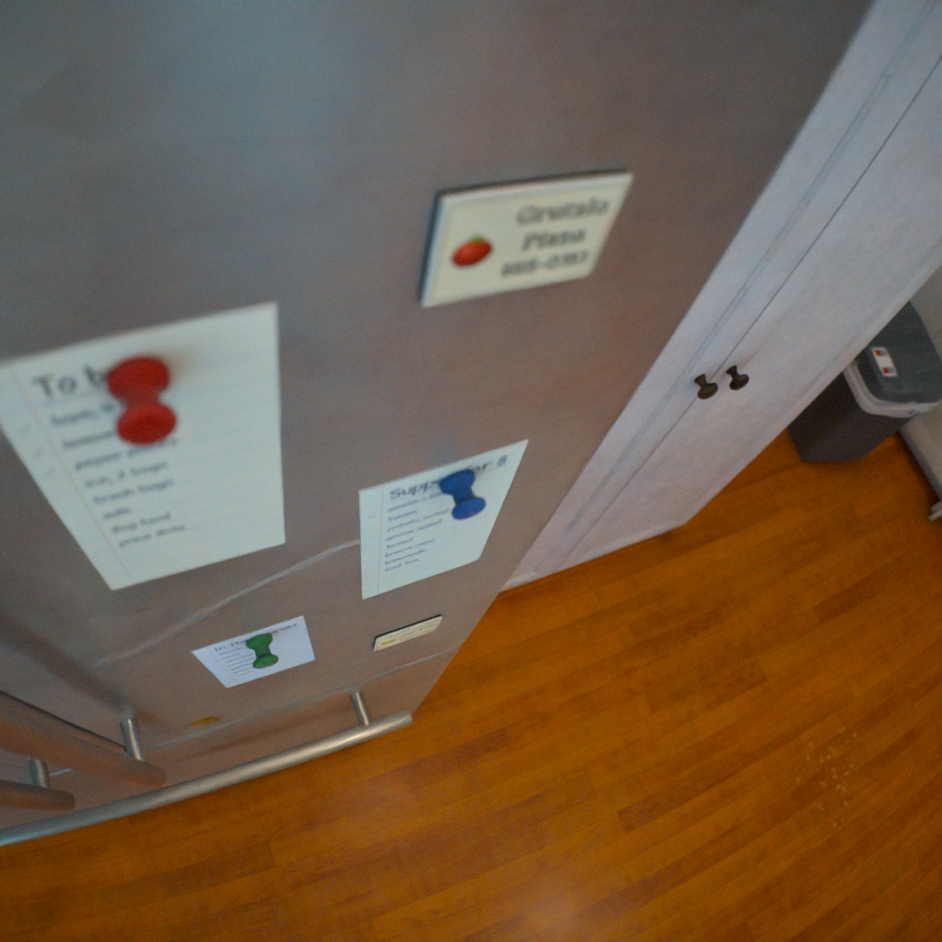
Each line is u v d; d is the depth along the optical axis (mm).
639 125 211
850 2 186
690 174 243
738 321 833
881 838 1545
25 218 154
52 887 1219
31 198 150
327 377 270
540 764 1542
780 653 1766
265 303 220
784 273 766
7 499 251
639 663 1696
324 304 233
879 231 776
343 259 217
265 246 199
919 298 1937
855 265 836
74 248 170
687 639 1746
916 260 900
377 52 157
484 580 647
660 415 1012
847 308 955
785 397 1207
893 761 1656
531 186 215
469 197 208
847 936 1406
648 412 1001
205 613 445
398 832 1422
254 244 197
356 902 1334
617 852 1465
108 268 181
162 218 175
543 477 464
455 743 1536
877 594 1904
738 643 1762
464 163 201
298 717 950
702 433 1191
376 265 226
